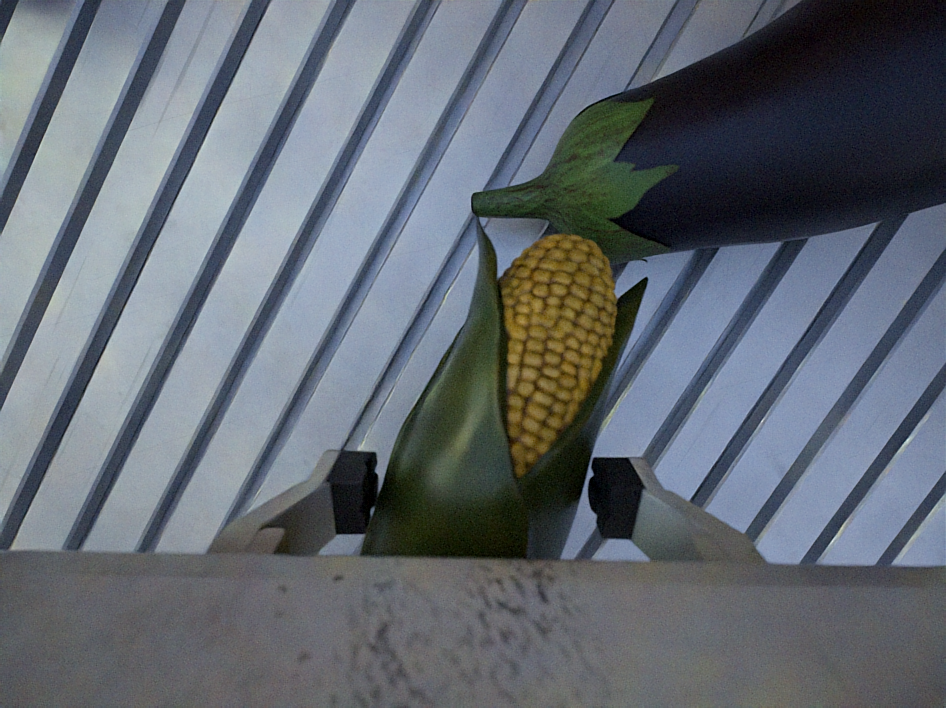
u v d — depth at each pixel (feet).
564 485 0.353
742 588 0.231
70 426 0.748
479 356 0.357
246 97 0.679
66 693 0.173
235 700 0.173
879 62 0.398
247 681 0.180
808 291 0.701
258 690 0.177
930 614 0.221
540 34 0.661
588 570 0.241
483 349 0.356
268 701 0.173
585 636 0.203
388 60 0.672
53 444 0.780
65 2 0.667
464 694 0.178
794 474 0.757
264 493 0.757
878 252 0.695
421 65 0.669
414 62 0.669
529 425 0.338
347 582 0.226
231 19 0.666
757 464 0.737
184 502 0.761
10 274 0.718
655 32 0.658
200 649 0.191
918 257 0.692
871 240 0.722
